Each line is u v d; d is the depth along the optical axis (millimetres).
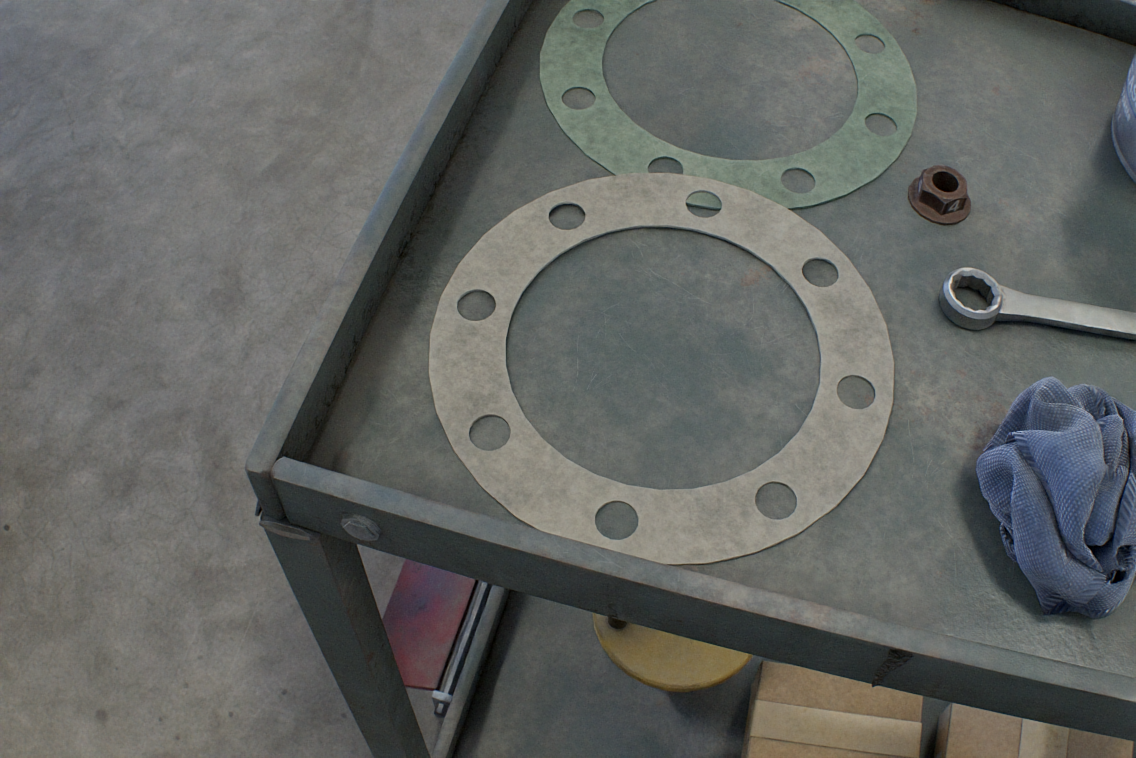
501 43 658
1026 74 671
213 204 1662
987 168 626
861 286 575
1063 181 623
